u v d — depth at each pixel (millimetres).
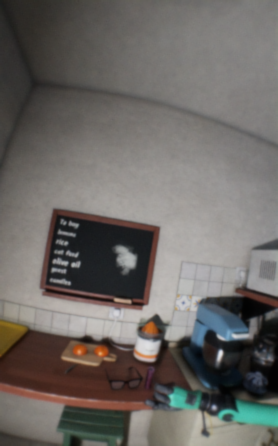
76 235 1005
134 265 1042
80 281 987
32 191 995
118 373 715
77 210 1029
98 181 1061
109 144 1091
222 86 923
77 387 578
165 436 733
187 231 1121
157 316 1049
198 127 1203
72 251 995
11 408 843
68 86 1081
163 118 1166
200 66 824
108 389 601
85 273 996
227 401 469
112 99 1121
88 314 989
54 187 1018
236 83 875
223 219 1168
